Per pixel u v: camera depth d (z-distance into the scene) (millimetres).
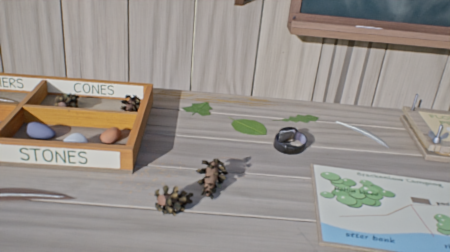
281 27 995
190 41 1010
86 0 971
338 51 1019
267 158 803
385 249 604
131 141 721
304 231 631
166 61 1032
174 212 632
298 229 633
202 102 995
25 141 691
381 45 1013
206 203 668
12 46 1017
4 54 1026
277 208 673
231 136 865
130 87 936
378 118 1005
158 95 1007
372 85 1056
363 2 952
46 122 821
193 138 843
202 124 899
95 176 704
